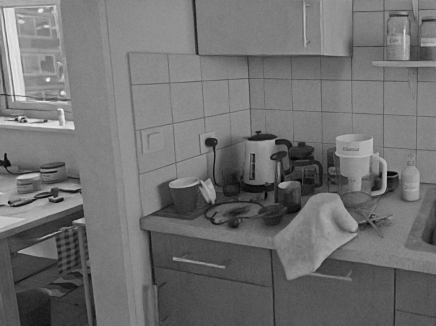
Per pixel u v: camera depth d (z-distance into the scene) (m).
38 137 2.098
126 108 1.110
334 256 1.000
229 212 1.218
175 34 1.277
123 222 1.113
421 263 0.937
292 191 1.197
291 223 1.035
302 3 1.183
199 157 1.401
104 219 1.118
